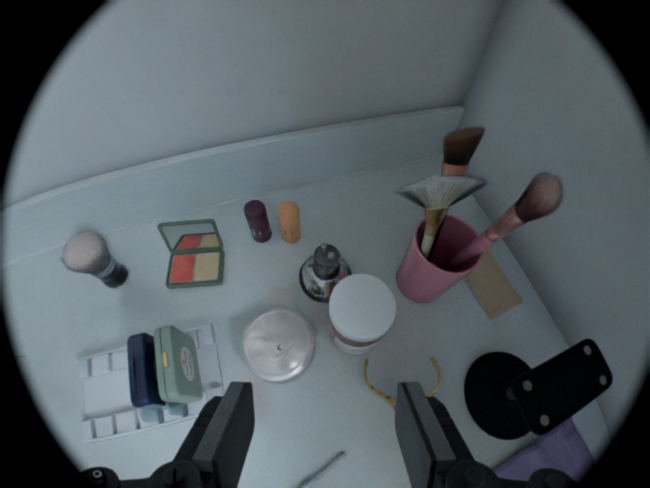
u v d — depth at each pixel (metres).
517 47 0.288
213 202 0.393
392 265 0.366
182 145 0.317
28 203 0.282
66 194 0.295
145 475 0.240
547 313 0.344
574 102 0.249
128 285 0.333
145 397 0.213
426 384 0.299
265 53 0.264
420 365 0.308
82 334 0.300
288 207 0.330
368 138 0.388
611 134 0.224
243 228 0.381
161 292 0.332
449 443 0.078
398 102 0.367
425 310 0.339
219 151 0.329
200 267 0.343
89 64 0.212
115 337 0.302
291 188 0.417
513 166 0.346
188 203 0.378
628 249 0.235
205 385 0.283
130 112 0.264
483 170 0.398
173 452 0.254
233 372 0.295
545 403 0.201
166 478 0.057
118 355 0.282
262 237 0.361
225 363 0.299
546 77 0.269
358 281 0.259
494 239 0.241
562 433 0.272
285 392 0.289
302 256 0.365
